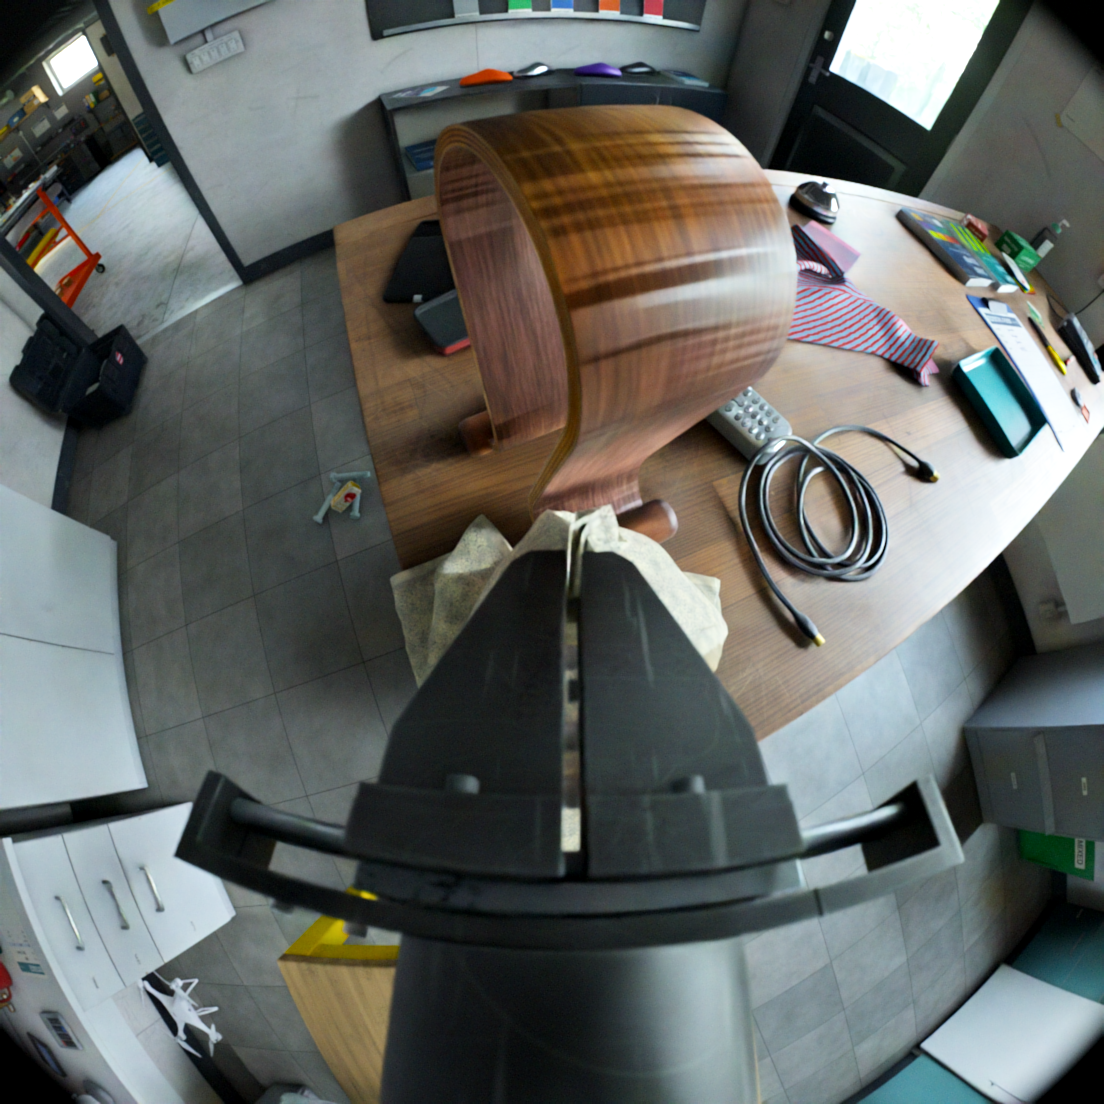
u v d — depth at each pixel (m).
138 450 1.331
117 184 2.679
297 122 1.037
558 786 0.067
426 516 0.306
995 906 0.835
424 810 0.057
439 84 1.097
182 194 2.150
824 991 0.812
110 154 3.315
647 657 0.089
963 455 0.354
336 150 1.249
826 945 0.880
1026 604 1.135
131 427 1.367
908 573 0.307
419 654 0.270
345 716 1.092
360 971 0.231
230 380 1.436
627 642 0.093
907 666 1.181
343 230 0.419
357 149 1.291
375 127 1.225
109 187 2.710
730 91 1.382
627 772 0.068
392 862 0.051
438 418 0.331
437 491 0.312
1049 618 1.005
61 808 0.734
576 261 0.079
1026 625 1.141
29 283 0.781
